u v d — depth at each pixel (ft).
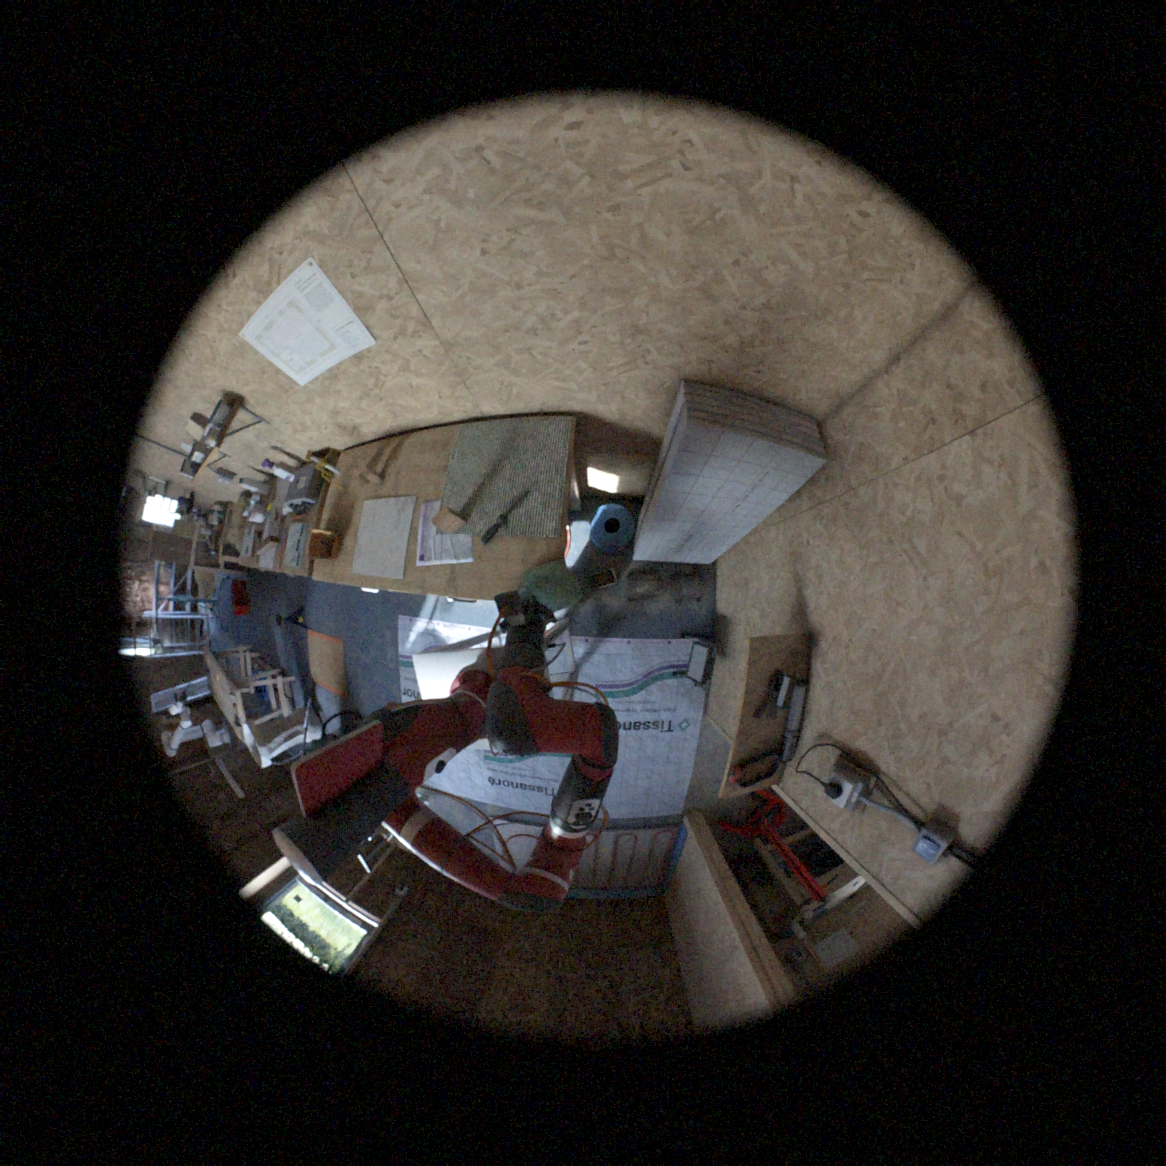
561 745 0.949
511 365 1.736
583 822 1.035
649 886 3.695
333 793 0.416
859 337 0.751
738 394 1.816
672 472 2.374
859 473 1.481
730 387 1.817
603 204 0.427
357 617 4.690
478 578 2.213
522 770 4.361
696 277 0.846
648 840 4.013
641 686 4.616
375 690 4.486
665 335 1.391
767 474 2.170
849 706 1.420
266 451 1.671
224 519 2.337
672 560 4.798
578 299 1.118
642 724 4.523
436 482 2.324
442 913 1.884
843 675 1.596
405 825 0.782
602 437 2.942
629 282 0.965
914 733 0.676
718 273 0.775
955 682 0.482
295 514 2.303
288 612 4.630
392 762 0.810
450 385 1.863
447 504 2.280
